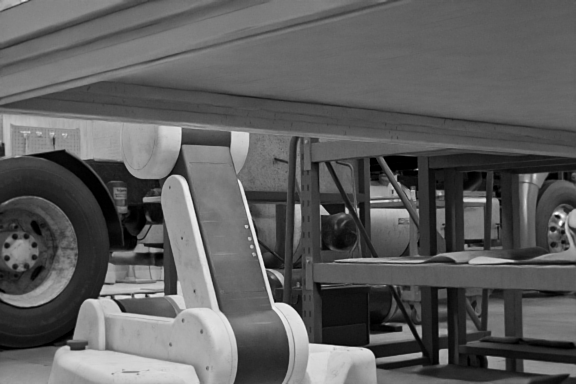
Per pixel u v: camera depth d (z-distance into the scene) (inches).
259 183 168.96
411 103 54.77
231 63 41.24
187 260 68.46
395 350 148.34
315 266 123.89
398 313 291.81
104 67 32.15
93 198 224.20
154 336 69.22
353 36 36.02
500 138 66.18
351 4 23.89
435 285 109.58
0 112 43.07
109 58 31.62
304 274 125.24
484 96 52.41
